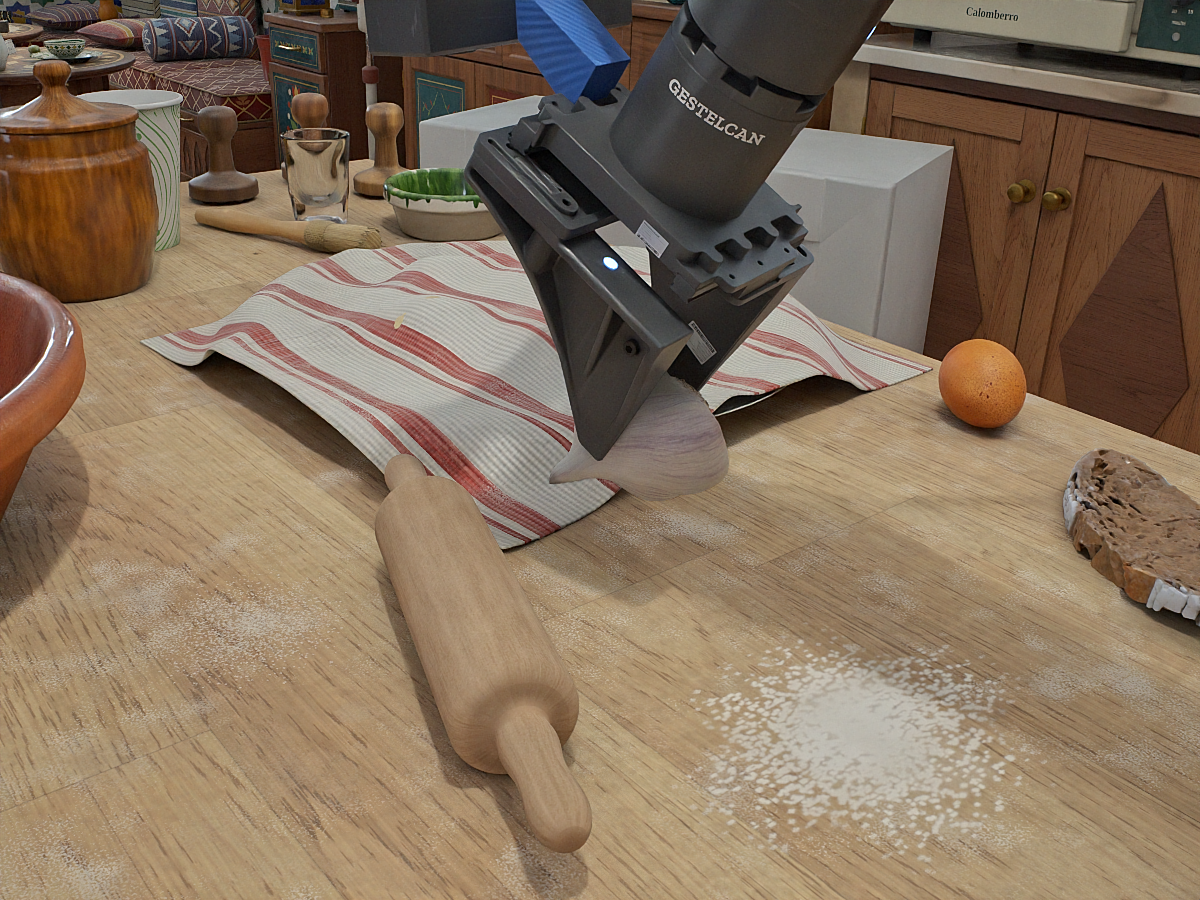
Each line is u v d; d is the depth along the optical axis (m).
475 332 0.621
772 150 0.396
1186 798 0.365
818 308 1.640
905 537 0.514
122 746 0.372
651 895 0.324
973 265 2.010
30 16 5.871
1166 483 0.539
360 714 0.392
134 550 0.483
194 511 0.515
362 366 0.619
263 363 0.606
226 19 4.906
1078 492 0.526
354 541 0.496
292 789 0.358
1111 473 0.551
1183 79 1.755
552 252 0.422
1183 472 0.583
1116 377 1.852
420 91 3.503
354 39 3.915
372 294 0.699
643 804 0.357
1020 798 0.363
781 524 0.521
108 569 0.469
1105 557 0.488
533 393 0.578
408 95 3.548
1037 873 0.335
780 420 0.625
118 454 0.564
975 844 0.345
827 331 0.729
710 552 0.497
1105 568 0.487
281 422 0.603
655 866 0.334
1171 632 0.451
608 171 0.403
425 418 0.549
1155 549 0.483
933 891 0.328
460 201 0.895
